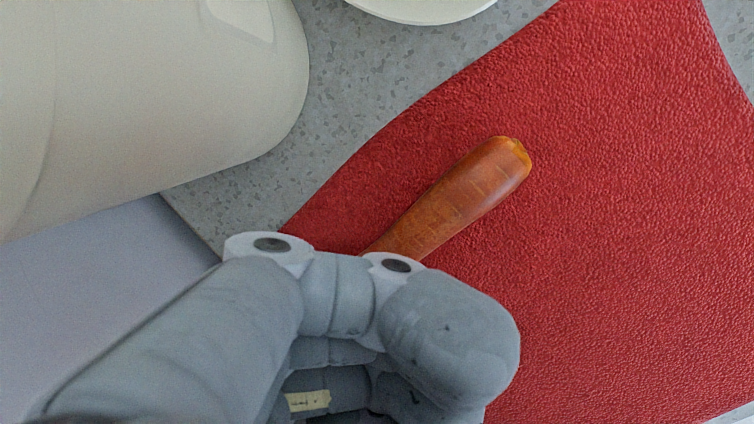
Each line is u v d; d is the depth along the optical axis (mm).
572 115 165
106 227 186
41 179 57
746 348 194
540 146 171
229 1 91
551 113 166
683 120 162
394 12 133
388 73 169
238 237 64
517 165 149
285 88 142
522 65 161
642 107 161
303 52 159
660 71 156
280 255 60
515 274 193
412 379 73
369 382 90
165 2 67
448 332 53
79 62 52
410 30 162
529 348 207
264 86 121
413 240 166
